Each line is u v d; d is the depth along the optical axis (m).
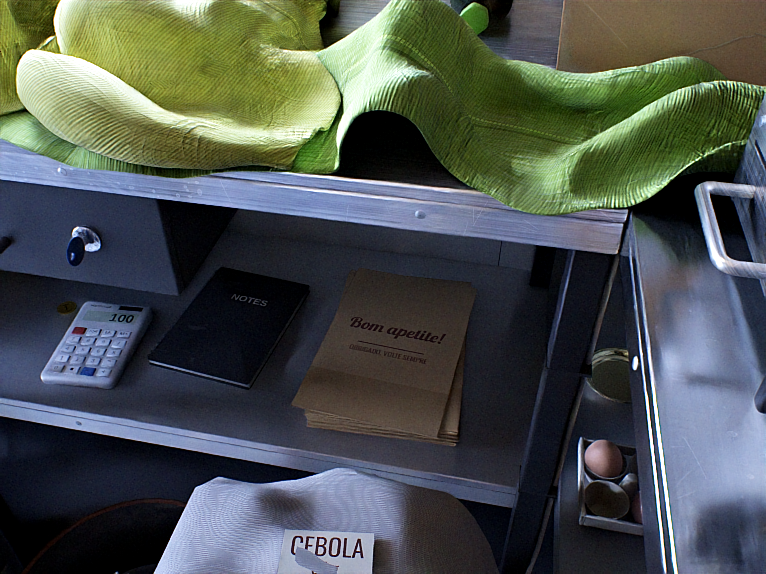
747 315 0.399
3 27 0.579
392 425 0.829
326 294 1.059
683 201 0.490
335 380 0.883
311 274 1.095
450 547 0.654
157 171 0.520
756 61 0.593
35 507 1.320
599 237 0.499
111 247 0.614
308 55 0.590
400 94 0.464
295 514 0.654
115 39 0.552
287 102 0.580
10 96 0.585
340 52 0.579
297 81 0.586
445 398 0.861
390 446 0.843
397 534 0.635
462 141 0.503
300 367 0.942
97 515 1.161
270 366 0.943
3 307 1.032
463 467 0.821
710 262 0.437
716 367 0.367
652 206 0.485
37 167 0.565
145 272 0.625
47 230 0.617
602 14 0.605
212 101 0.560
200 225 0.659
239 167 0.519
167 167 0.504
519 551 0.795
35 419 0.913
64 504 1.325
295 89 0.585
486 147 0.539
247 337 0.969
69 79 0.493
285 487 0.694
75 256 0.596
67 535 1.135
